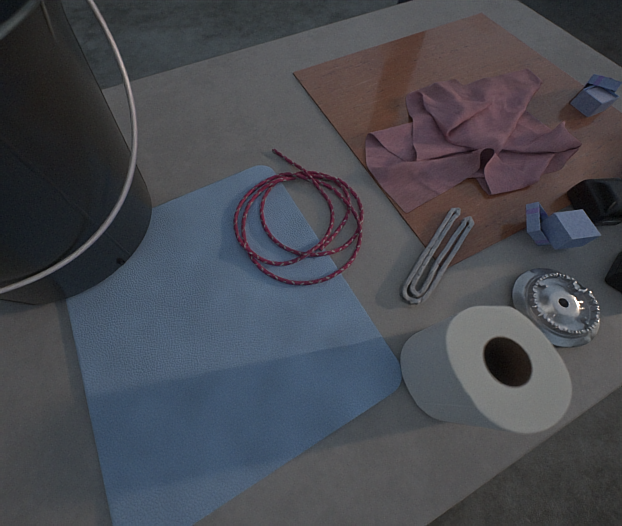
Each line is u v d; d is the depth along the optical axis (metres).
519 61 0.534
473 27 0.582
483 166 0.422
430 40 0.563
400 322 0.332
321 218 0.392
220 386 0.300
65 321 0.333
